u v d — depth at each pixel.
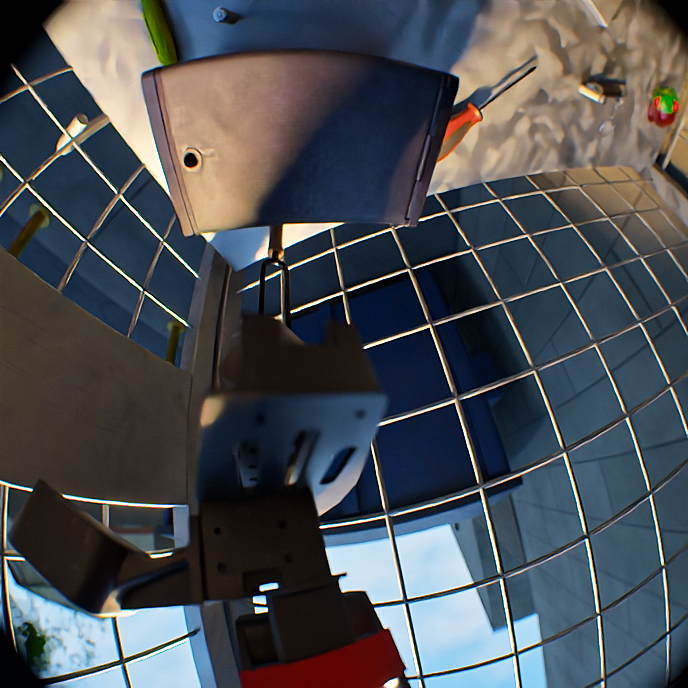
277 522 0.080
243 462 0.093
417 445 0.961
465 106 0.159
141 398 0.132
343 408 0.058
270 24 0.091
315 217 0.121
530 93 0.143
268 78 0.064
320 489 0.096
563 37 0.091
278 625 0.057
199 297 0.228
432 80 0.073
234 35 0.090
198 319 0.214
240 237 0.234
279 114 0.077
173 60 0.084
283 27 0.095
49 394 0.069
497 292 0.194
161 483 0.127
